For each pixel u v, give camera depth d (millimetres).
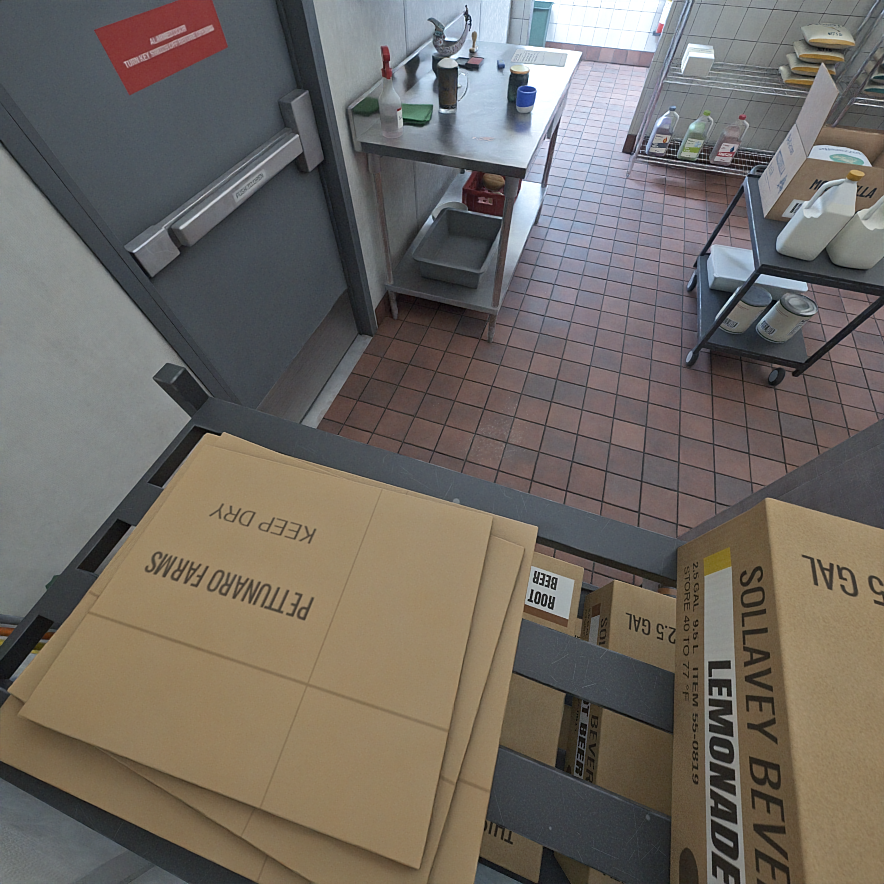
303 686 335
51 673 339
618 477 1743
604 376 2058
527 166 1395
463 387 2015
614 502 1679
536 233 2765
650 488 1716
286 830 295
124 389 935
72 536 915
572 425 1892
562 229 2792
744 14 2623
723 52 2790
